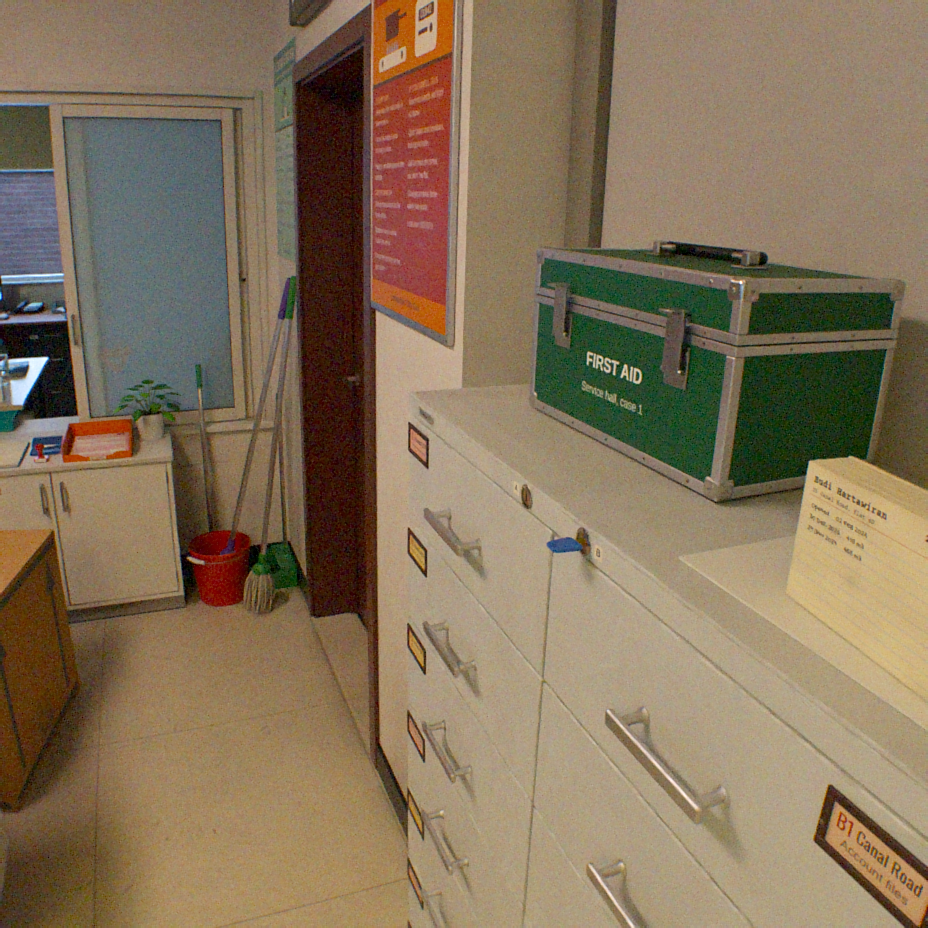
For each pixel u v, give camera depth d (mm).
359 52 1922
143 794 2185
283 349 2940
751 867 491
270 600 3191
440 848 1048
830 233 887
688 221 1125
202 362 3305
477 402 1038
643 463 803
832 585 495
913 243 785
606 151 1304
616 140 1274
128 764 2301
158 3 2796
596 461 821
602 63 1254
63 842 1988
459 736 1017
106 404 3205
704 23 1044
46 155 5694
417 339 1643
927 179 761
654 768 536
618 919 599
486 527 865
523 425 941
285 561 3451
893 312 735
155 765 2305
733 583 559
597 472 788
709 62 1044
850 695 433
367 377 1989
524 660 803
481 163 1321
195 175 3074
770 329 675
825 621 503
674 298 732
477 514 887
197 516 3451
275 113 3027
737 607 530
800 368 704
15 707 2105
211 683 2723
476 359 1427
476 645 927
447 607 1013
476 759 964
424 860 1240
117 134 2920
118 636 2981
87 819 2075
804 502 519
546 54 1305
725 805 510
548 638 745
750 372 679
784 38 914
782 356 690
